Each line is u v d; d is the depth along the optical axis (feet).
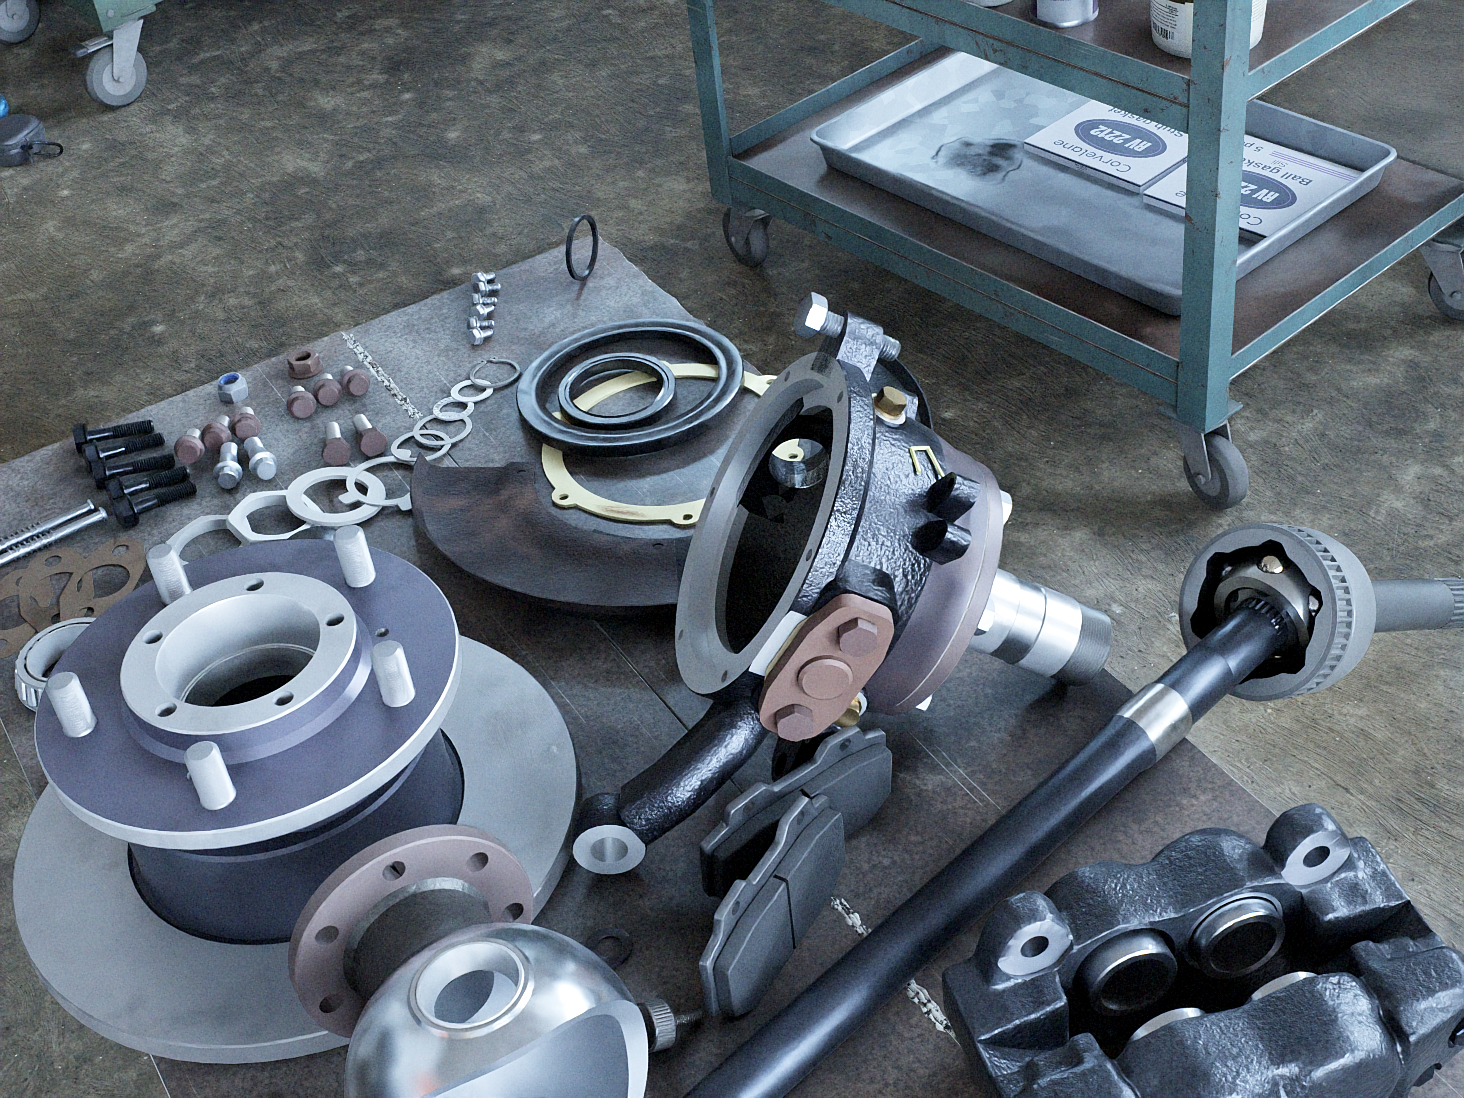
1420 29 9.127
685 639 3.405
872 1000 2.963
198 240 8.816
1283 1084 2.598
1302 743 5.802
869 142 7.808
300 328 8.155
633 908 3.237
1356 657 3.479
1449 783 5.624
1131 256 6.975
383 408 4.425
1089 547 6.575
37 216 9.154
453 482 4.166
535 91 9.593
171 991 3.146
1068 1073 2.622
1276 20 6.126
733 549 3.506
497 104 9.529
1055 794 3.196
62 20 10.884
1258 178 7.215
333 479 4.238
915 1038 2.983
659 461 4.164
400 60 10.024
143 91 10.069
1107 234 7.103
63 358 8.173
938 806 3.337
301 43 10.311
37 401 7.943
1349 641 3.422
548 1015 2.606
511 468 4.168
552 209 8.690
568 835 3.321
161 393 7.890
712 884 3.169
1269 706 5.930
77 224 9.052
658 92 9.446
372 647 3.236
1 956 5.701
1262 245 6.727
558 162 9.016
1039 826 3.159
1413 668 5.988
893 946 3.000
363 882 2.869
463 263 8.416
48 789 3.531
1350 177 7.154
